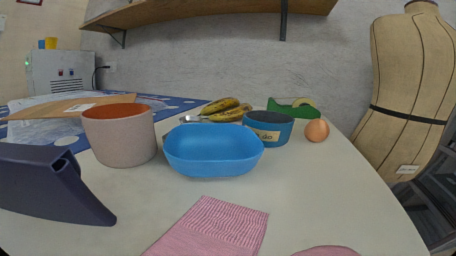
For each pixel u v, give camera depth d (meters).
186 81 0.586
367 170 0.146
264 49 0.465
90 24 0.437
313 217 0.086
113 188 0.103
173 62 0.578
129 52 0.636
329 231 0.068
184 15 0.470
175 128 0.183
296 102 0.399
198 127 0.206
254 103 0.532
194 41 0.525
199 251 0.054
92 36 0.704
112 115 0.172
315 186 0.128
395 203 0.079
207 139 0.210
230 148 0.202
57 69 0.487
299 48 0.430
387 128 0.219
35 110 0.184
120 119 0.117
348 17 0.342
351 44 0.372
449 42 0.103
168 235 0.065
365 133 0.264
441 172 0.320
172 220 0.082
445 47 0.110
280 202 0.108
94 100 0.313
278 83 0.487
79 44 0.760
